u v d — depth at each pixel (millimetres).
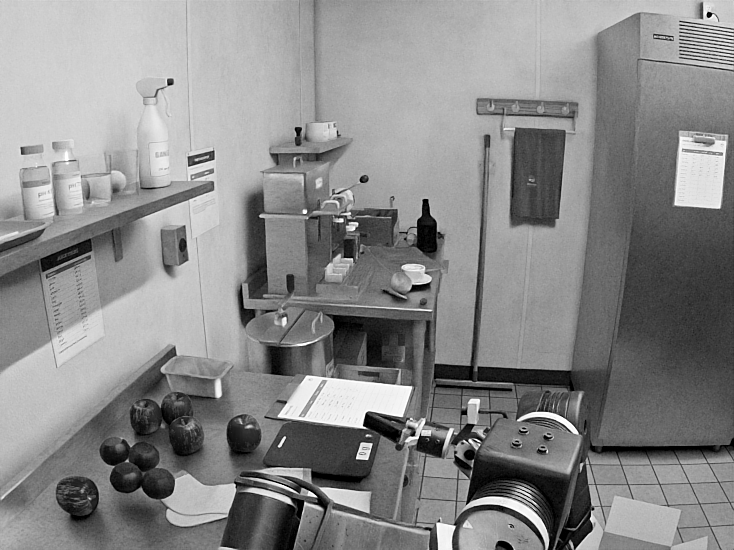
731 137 1982
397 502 1015
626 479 2335
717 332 2207
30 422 1018
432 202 3107
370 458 1109
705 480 2241
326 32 2953
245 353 2229
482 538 481
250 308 2104
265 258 2418
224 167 1943
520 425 640
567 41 2733
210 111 1799
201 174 1764
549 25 2728
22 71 944
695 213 2098
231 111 1967
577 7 2671
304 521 456
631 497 2207
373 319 3361
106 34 1199
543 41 2758
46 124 1036
